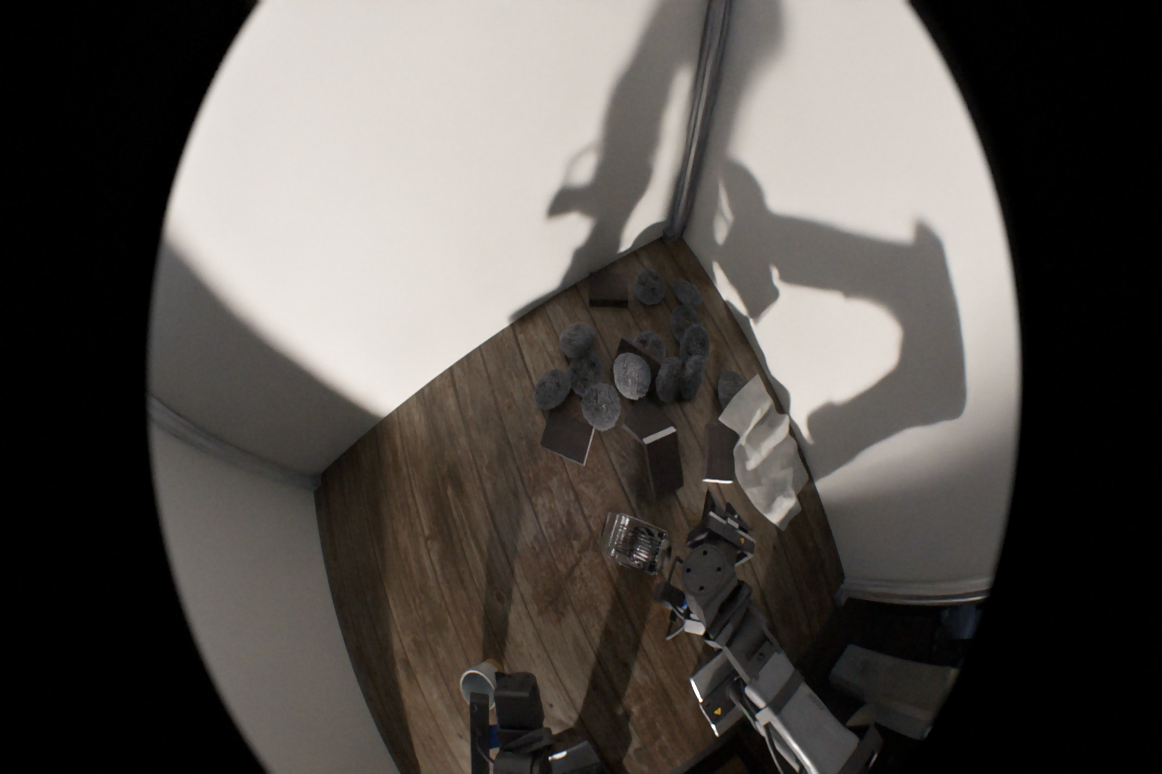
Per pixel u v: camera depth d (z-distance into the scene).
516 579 0.527
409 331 0.516
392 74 0.193
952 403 0.137
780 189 0.381
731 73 0.342
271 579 0.298
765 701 0.179
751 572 0.493
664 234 0.738
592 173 0.490
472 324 0.621
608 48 0.305
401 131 0.255
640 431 0.578
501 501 0.577
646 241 0.742
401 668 0.449
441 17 0.176
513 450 0.608
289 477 0.478
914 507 0.225
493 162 0.375
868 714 0.303
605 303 0.686
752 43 0.265
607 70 0.335
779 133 0.324
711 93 0.402
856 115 0.174
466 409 0.641
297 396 0.393
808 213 0.344
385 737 0.366
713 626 0.275
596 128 0.416
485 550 0.546
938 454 0.170
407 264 0.410
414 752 0.364
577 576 0.525
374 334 0.458
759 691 0.190
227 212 0.107
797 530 0.504
